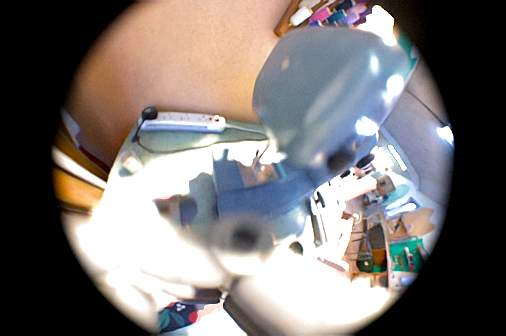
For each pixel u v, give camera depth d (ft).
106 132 0.429
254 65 0.728
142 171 0.442
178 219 0.171
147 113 0.504
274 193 0.498
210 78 0.721
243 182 0.460
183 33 0.267
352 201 7.428
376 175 13.709
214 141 0.904
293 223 0.732
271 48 0.582
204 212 0.527
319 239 0.644
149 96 0.551
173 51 0.355
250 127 1.338
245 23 0.335
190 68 0.555
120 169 0.340
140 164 0.426
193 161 0.691
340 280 1.828
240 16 0.272
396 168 7.786
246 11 0.238
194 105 0.905
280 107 0.165
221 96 0.944
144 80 0.406
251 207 0.402
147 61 0.298
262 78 0.196
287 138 0.175
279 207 0.458
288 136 0.170
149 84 0.464
